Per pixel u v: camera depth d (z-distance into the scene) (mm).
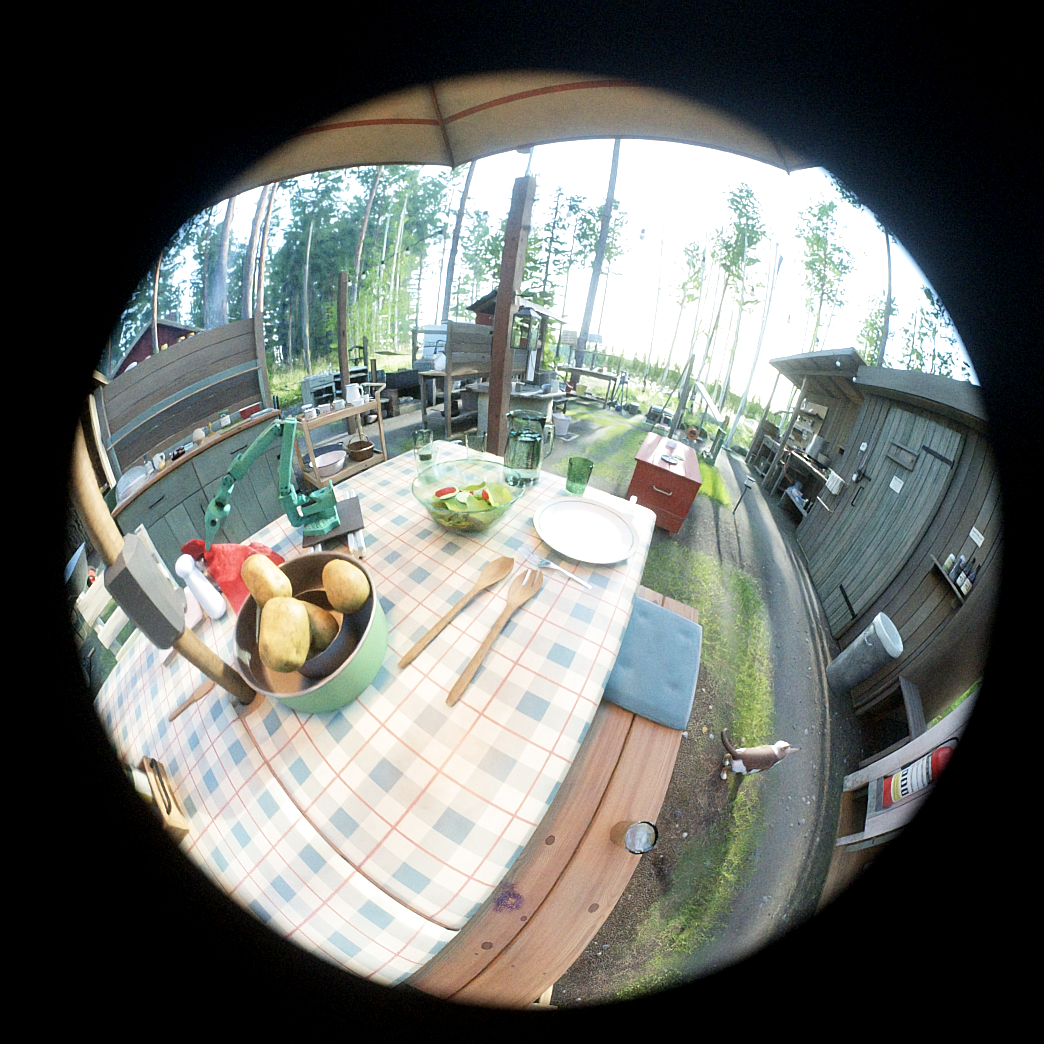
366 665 283
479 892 116
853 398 1712
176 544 663
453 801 205
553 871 260
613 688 577
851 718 682
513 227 814
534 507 691
